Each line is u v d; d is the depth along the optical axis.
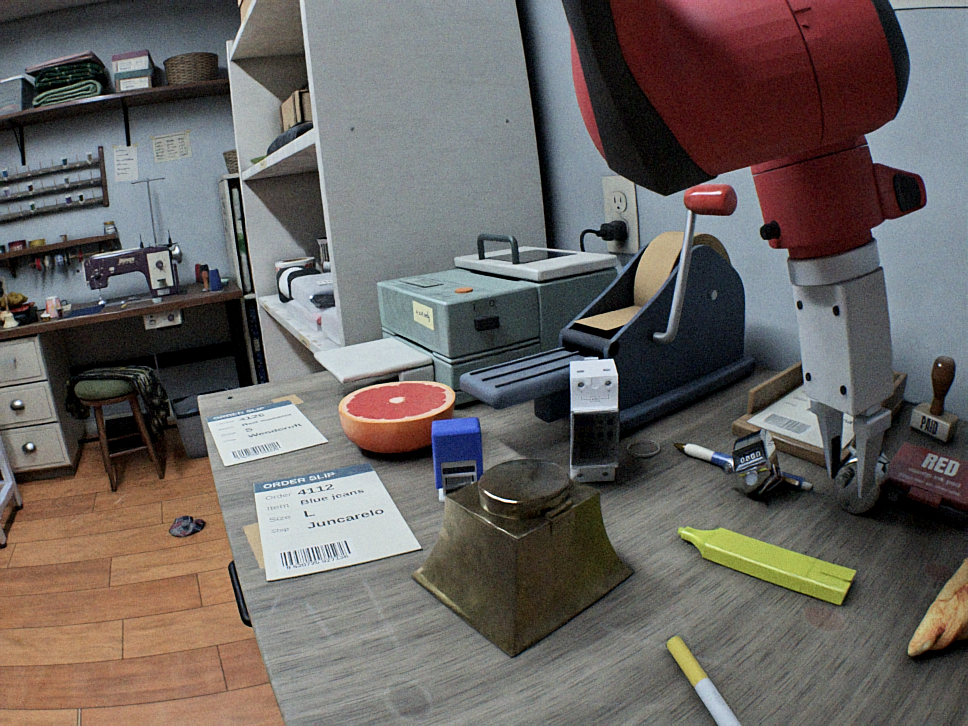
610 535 0.335
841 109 0.170
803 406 0.411
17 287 2.757
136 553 1.772
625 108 0.208
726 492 0.345
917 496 0.217
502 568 0.269
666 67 0.192
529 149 0.900
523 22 0.914
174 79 2.714
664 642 0.225
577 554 0.278
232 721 1.016
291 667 0.255
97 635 1.307
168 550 1.796
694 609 0.242
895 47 0.140
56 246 2.691
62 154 2.768
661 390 0.501
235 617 1.429
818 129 0.183
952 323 0.316
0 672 1.061
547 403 0.483
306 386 0.742
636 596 0.269
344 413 0.516
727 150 0.208
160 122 2.936
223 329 3.186
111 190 2.889
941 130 0.298
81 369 2.866
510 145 0.887
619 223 0.780
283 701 0.229
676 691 0.188
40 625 1.314
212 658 1.248
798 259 0.272
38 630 1.288
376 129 0.810
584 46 0.195
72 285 2.869
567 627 0.258
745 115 0.192
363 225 0.820
